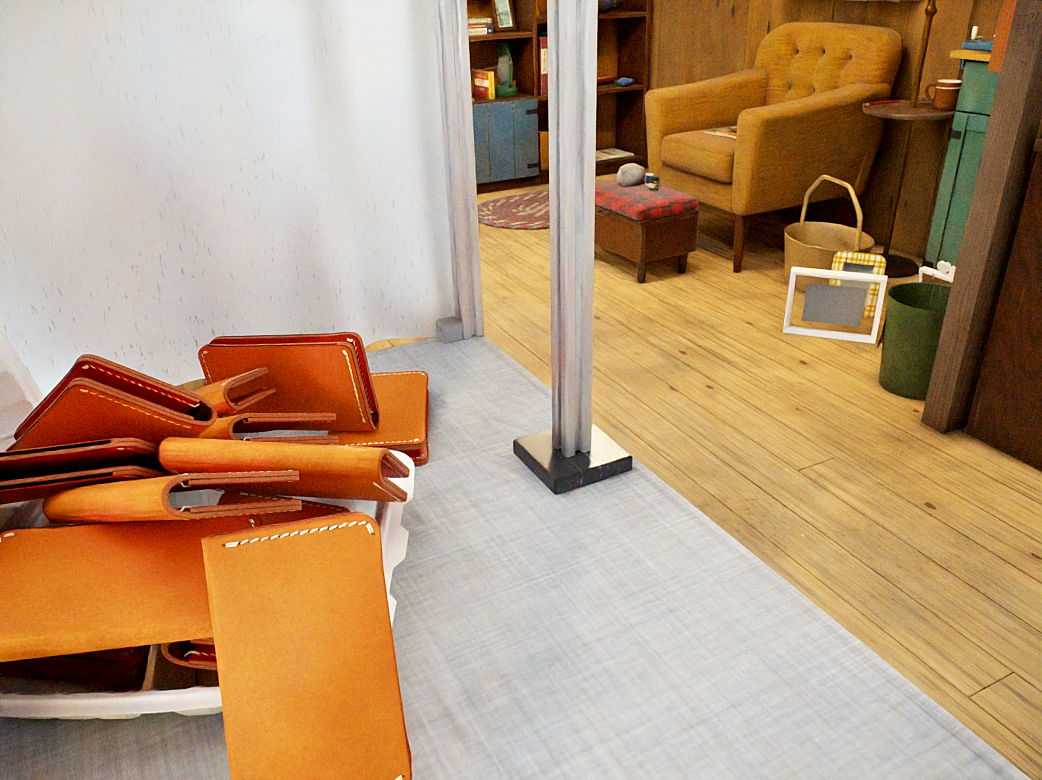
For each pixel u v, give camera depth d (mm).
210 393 483
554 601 442
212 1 587
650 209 3024
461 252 710
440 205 717
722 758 353
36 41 542
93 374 412
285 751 326
